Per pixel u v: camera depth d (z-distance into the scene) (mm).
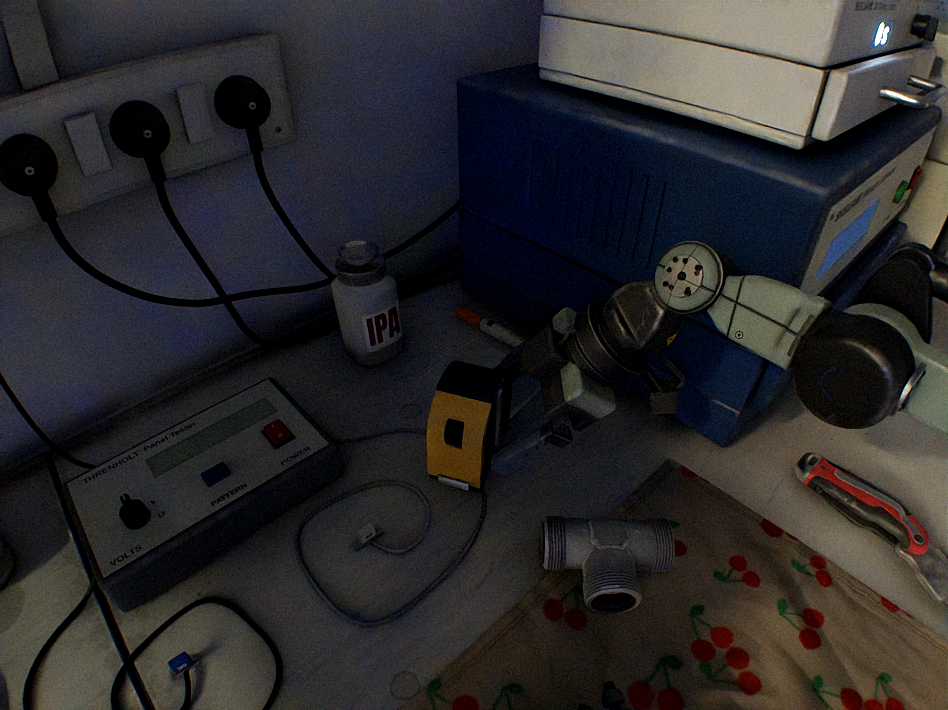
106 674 314
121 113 338
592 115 395
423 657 331
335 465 413
